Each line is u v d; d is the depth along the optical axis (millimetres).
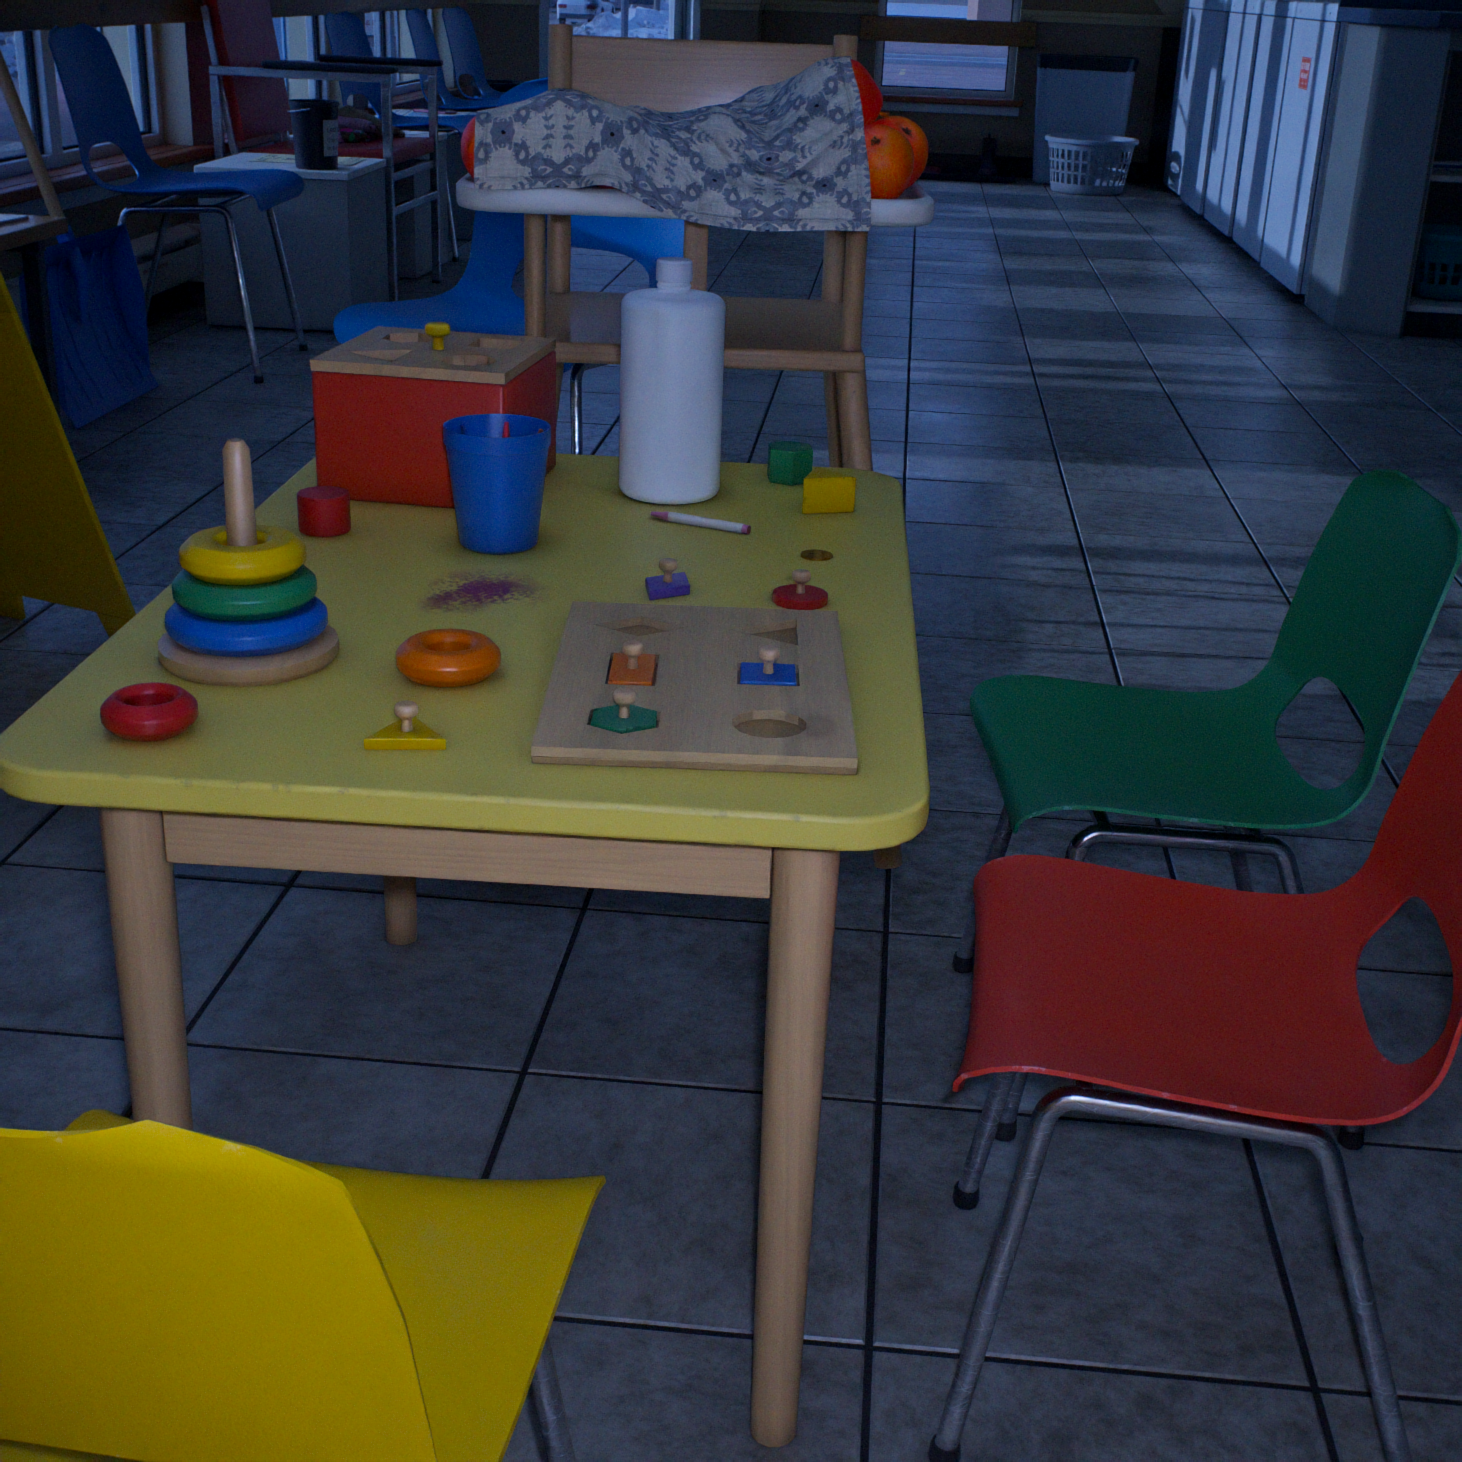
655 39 2144
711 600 1376
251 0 5398
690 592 1391
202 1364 714
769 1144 1178
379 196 5158
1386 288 5521
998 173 9776
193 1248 675
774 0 9571
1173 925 1352
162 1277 686
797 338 1990
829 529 1565
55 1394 736
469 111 7108
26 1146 647
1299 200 6124
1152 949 1321
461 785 1049
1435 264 5782
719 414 1613
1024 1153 1186
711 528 1553
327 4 6340
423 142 5540
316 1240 672
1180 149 8991
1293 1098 1146
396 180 5319
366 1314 698
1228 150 7591
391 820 1044
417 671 1181
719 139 1702
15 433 2523
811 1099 1162
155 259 4641
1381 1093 1144
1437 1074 1100
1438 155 5862
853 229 1665
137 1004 1159
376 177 5114
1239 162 7383
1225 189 7599
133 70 5280
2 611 2771
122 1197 660
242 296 4307
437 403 1546
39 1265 693
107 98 4432
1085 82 9273
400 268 5851
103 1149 645
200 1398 725
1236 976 1302
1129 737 1697
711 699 1157
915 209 1679
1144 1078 1143
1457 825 1239
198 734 1103
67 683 1171
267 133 5450
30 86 4623
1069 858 1546
